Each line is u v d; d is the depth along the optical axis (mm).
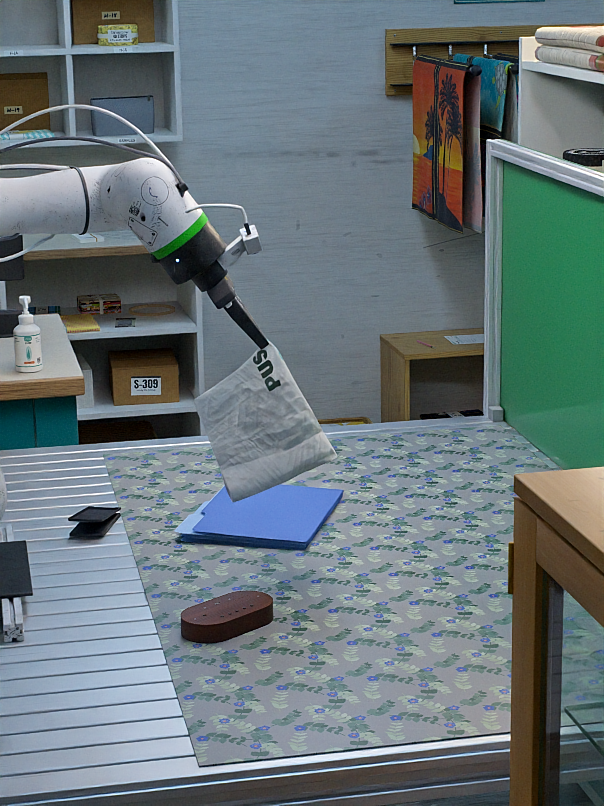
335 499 3128
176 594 2724
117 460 3448
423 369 6283
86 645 2536
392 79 5962
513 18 6026
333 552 2901
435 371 6296
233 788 2143
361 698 2334
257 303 6081
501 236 3620
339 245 6094
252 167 5954
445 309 6243
